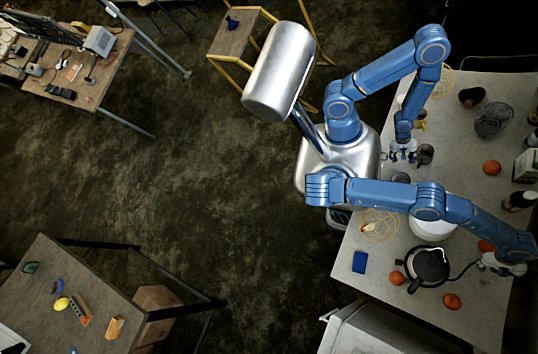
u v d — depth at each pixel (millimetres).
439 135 1395
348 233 1434
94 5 4983
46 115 4579
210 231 2702
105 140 3770
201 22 3670
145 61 3920
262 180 2634
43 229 3750
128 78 3967
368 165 1138
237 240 2559
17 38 3520
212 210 2763
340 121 1099
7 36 3566
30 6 5768
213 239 2663
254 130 2838
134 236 3072
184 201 2935
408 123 1075
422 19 2453
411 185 869
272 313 2250
